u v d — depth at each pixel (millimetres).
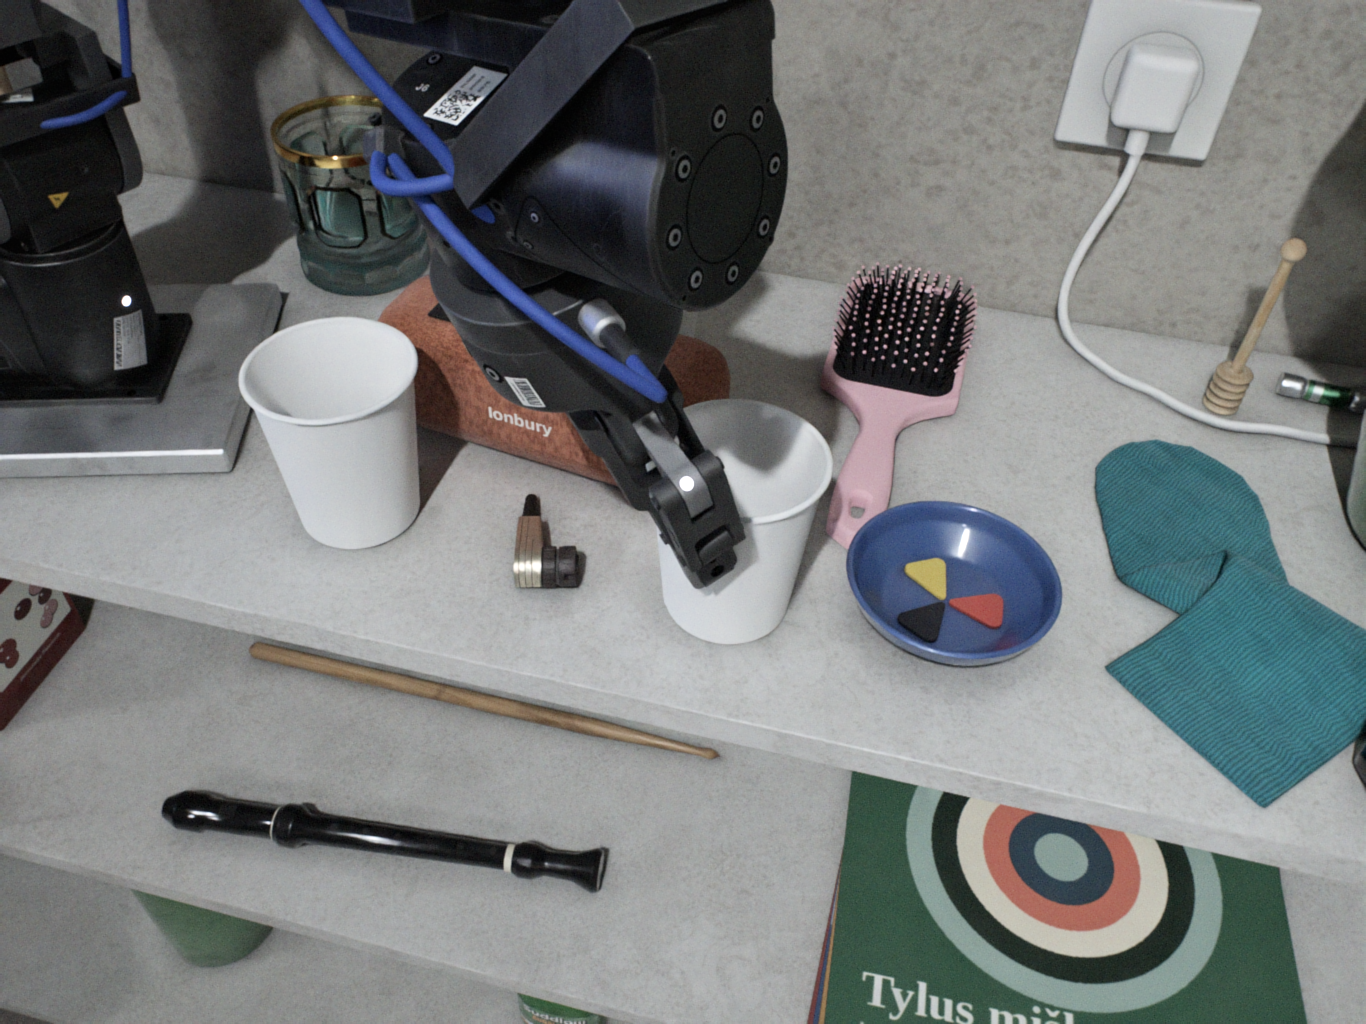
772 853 852
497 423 594
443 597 550
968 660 503
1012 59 637
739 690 516
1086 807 484
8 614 890
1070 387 682
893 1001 763
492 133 285
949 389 660
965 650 529
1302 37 594
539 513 593
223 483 602
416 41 298
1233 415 668
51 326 592
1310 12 586
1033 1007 763
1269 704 513
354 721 925
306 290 732
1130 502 607
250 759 896
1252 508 606
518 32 273
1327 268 673
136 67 781
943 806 870
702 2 263
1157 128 609
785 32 657
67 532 574
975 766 491
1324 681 515
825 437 643
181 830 851
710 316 724
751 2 275
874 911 808
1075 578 571
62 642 958
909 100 666
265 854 839
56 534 572
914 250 731
